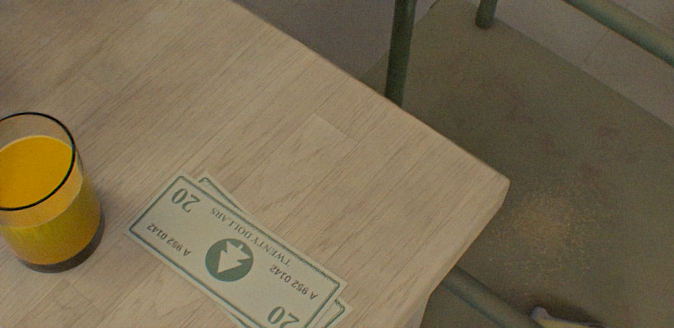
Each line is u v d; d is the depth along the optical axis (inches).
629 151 56.96
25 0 28.87
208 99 26.56
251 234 23.97
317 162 25.35
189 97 26.59
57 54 27.53
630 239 53.27
